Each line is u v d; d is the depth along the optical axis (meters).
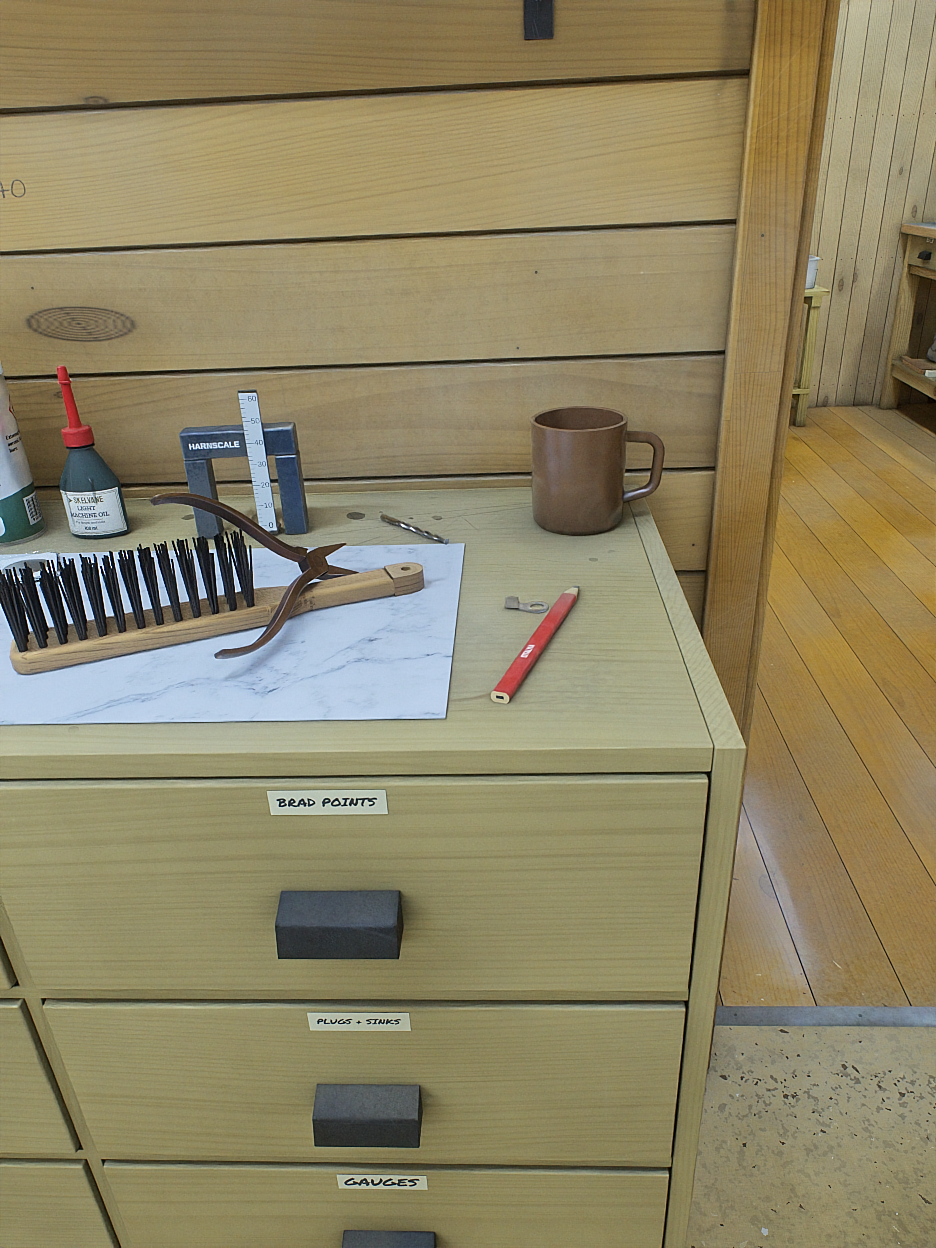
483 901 0.556
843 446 3.990
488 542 0.786
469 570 0.733
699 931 0.566
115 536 0.835
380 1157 0.681
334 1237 0.733
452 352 0.858
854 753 1.974
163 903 0.568
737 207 0.791
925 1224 1.109
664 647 0.605
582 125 0.766
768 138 0.751
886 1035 1.347
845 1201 1.137
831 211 4.197
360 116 0.770
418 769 0.518
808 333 4.107
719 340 0.843
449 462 0.908
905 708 2.122
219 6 0.737
